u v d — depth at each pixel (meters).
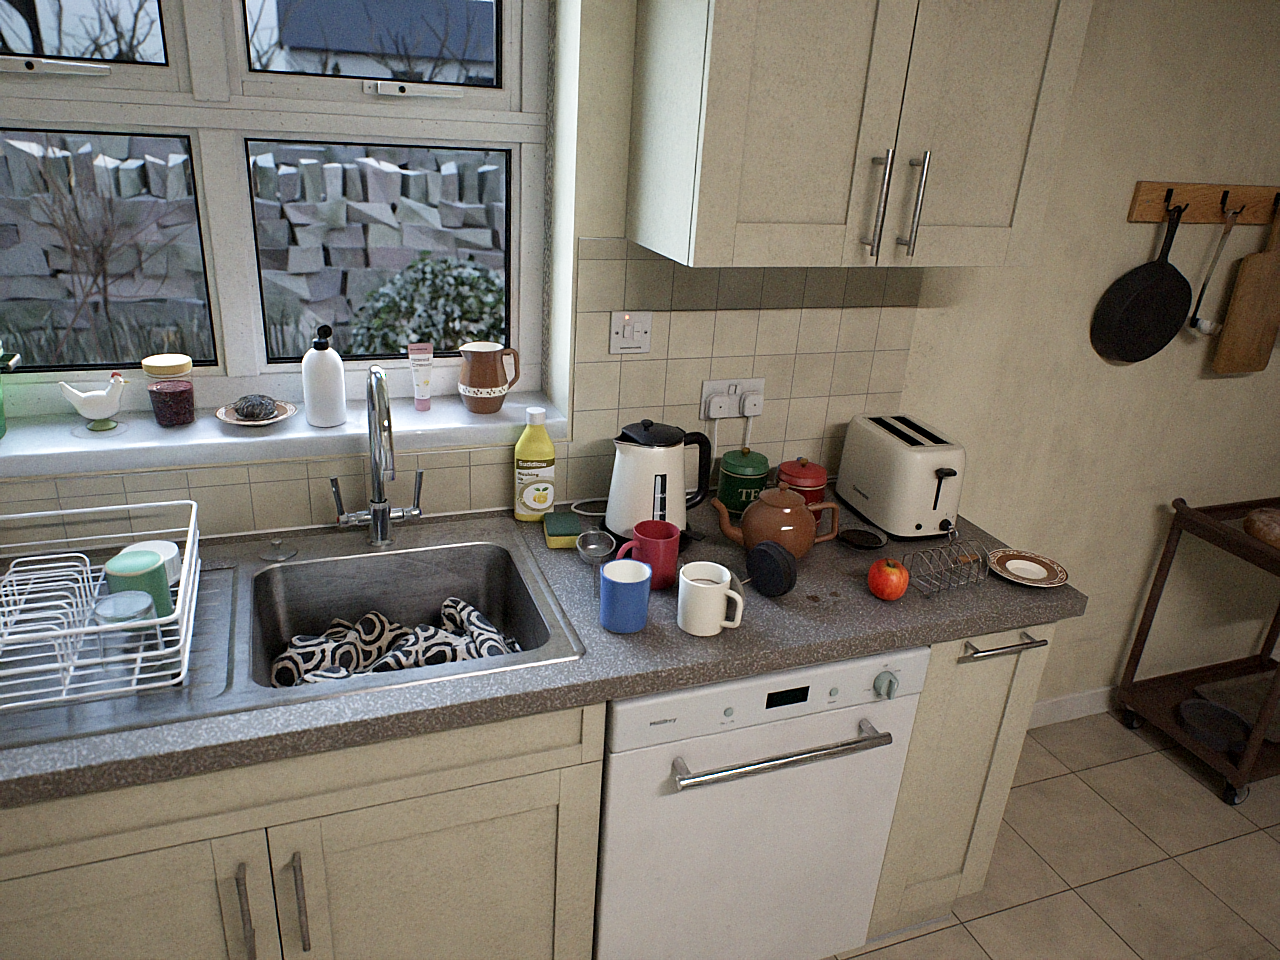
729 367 1.906
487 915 1.496
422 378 1.800
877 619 1.533
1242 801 2.501
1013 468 2.329
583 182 1.658
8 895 1.172
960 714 1.729
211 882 1.282
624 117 1.639
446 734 1.326
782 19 1.355
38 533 1.552
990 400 2.212
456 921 1.477
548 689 1.300
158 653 1.198
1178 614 2.830
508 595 1.687
